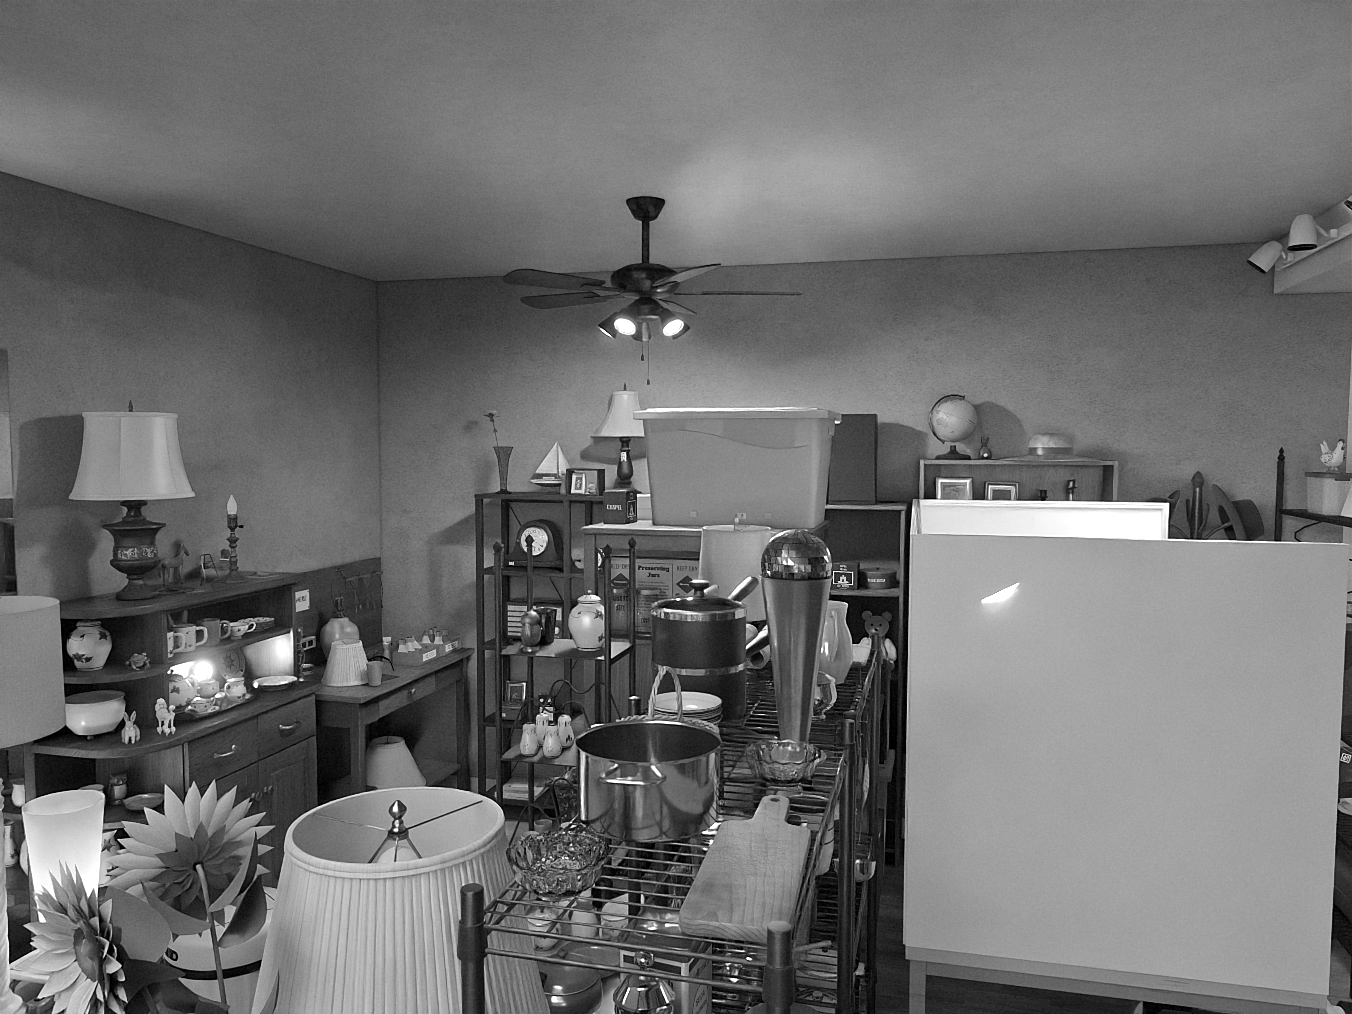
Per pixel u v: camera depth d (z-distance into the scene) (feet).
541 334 16.625
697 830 4.365
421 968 3.755
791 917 3.529
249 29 6.820
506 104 8.311
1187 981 6.986
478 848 3.972
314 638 15.477
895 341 15.178
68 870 3.009
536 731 8.968
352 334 16.656
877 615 15.469
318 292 15.726
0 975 9.453
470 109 8.437
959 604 7.169
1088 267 14.425
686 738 4.854
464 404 17.060
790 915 3.522
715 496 11.293
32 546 10.841
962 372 14.958
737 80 7.751
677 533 10.968
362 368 16.963
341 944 3.731
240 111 8.502
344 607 16.456
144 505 11.338
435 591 17.422
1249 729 6.773
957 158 9.841
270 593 13.677
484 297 16.844
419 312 17.167
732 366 15.840
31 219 10.753
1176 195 11.271
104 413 10.817
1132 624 6.905
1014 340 14.744
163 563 12.305
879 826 9.883
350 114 8.573
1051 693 7.059
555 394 16.628
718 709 5.641
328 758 16.225
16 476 10.637
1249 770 6.789
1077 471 14.568
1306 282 12.814
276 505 14.827
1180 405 14.231
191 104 8.330
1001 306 14.760
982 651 7.152
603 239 13.763
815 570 5.245
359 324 16.851
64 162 10.058
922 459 14.418
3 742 8.902
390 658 16.015
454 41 7.014
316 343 15.701
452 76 7.682
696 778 4.342
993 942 7.263
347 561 16.641
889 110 8.436
